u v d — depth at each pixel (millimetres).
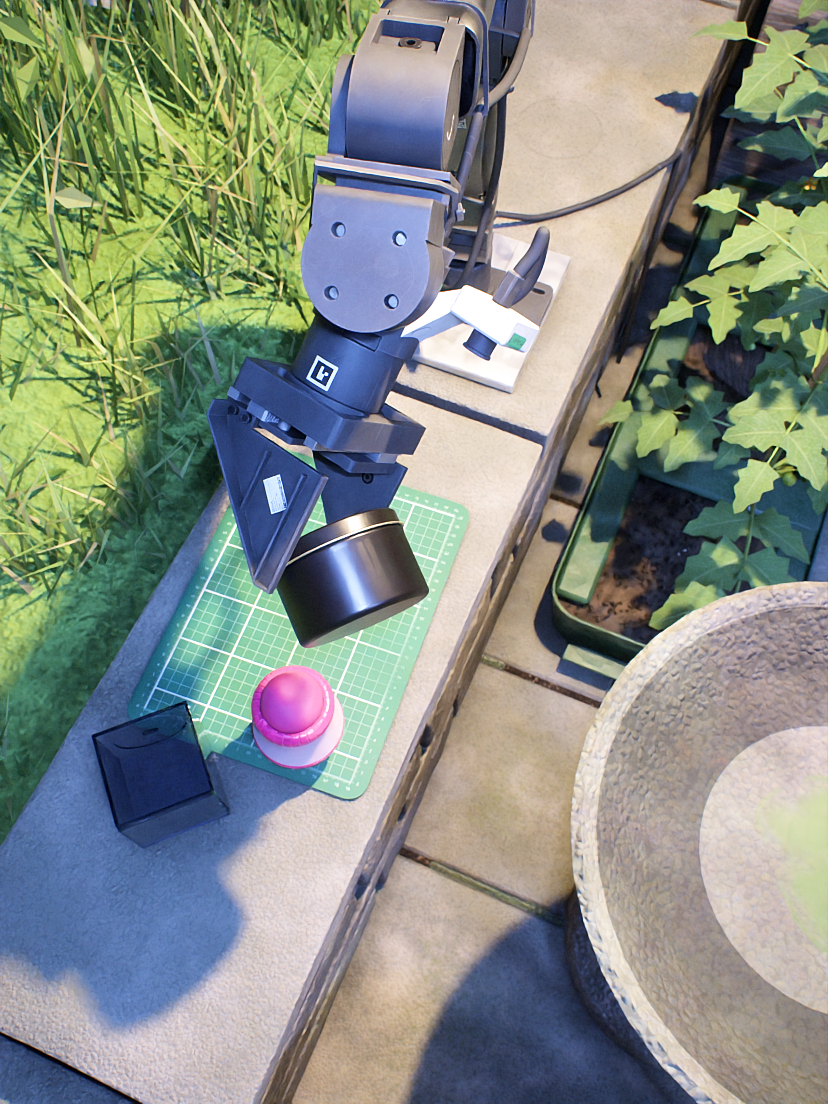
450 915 1338
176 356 1073
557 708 1469
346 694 893
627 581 1454
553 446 1369
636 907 797
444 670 912
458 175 611
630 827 828
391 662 908
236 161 1152
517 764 1431
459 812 1399
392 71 509
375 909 1340
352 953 1280
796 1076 753
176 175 1106
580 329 1085
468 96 588
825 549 1592
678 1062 719
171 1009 781
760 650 895
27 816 845
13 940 802
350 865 831
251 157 1126
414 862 1371
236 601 932
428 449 1014
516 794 1412
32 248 1017
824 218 1153
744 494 1000
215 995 786
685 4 1331
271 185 1182
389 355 559
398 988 1297
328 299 479
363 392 562
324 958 1035
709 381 1612
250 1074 761
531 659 1502
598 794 814
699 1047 740
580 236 1145
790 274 988
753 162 1817
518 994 1296
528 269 525
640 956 770
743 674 896
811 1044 773
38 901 815
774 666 900
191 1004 783
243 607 930
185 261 1125
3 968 792
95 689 898
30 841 836
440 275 513
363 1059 1260
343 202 466
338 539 551
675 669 871
